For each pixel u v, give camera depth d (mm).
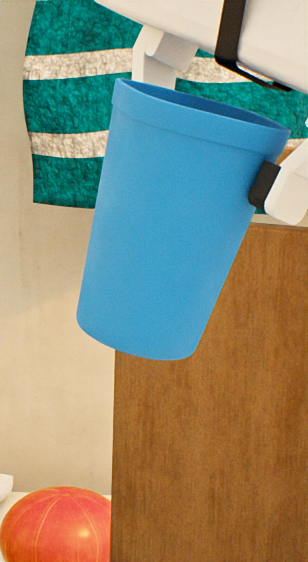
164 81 619
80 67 1108
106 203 571
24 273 1234
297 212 552
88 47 1104
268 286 787
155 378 828
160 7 599
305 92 571
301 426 792
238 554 823
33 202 1140
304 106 1096
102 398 1250
